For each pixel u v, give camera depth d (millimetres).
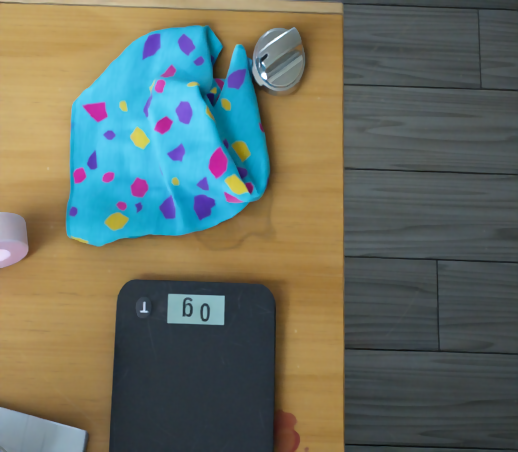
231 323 1035
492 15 2139
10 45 1126
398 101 2090
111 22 1134
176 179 1063
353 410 1938
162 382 1020
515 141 2072
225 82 1096
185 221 1065
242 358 1027
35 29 1130
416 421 1934
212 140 1054
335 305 1060
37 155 1095
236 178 1050
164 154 1064
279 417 1031
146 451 1004
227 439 1007
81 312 1055
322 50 1128
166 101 1075
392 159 2060
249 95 1095
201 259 1070
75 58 1123
